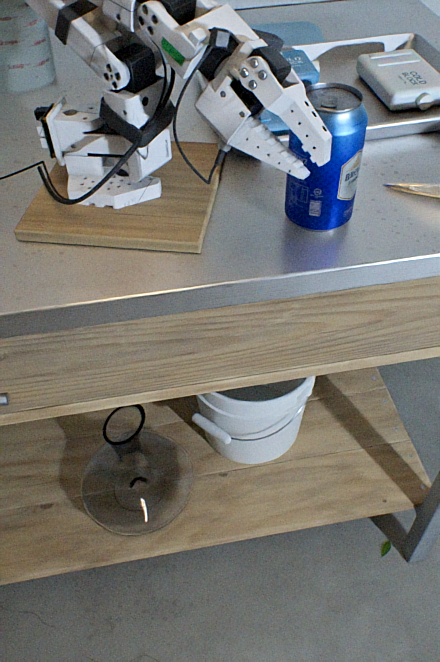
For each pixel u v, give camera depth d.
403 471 1.154
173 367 0.631
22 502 1.131
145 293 0.504
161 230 0.543
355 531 1.279
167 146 0.552
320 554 1.246
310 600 1.183
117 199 0.561
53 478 1.164
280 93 0.404
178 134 0.691
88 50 0.477
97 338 0.578
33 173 0.640
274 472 1.160
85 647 1.135
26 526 1.097
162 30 0.417
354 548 1.253
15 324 0.501
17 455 1.202
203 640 1.138
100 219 0.557
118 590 1.207
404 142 0.664
